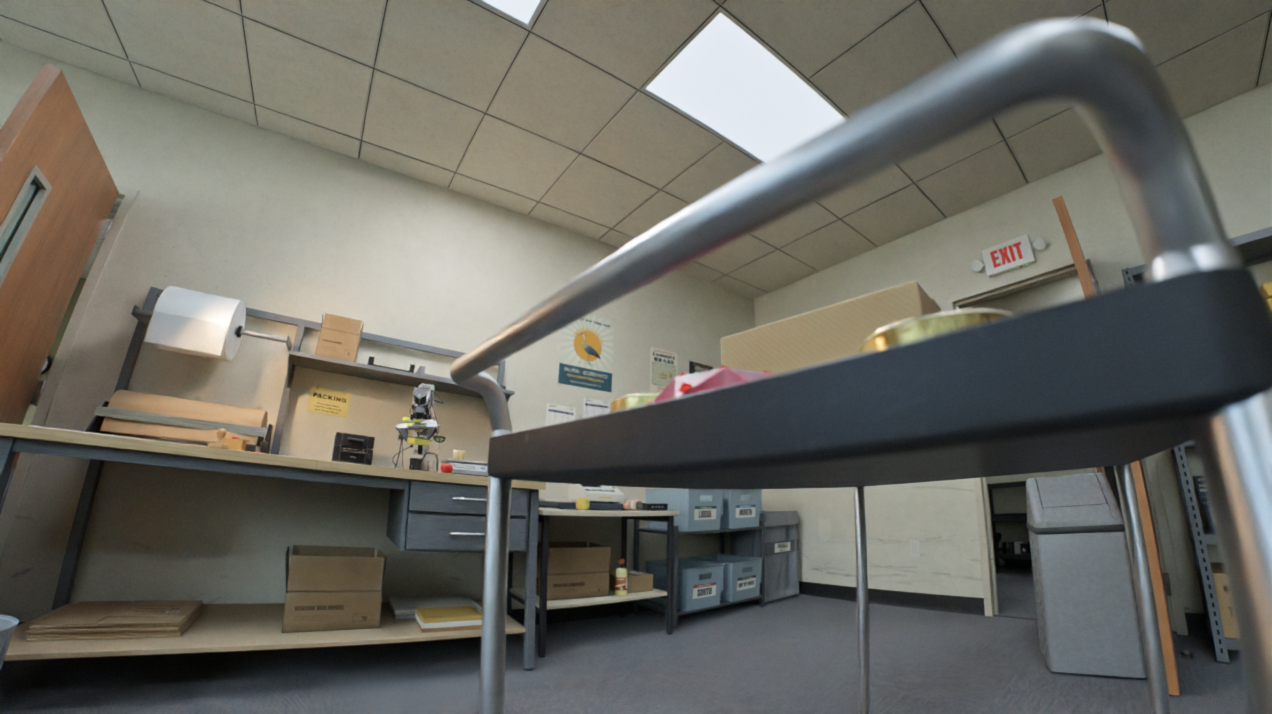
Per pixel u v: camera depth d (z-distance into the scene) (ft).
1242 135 5.773
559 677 5.893
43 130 3.698
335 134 7.684
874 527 10.366
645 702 5.181
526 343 1.032
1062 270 8.078
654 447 0.870
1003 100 0.348
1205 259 0.329
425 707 4.579
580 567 7.895
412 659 5.990
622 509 8.866
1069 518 5.304
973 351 0.478
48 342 4.793
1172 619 5.667
